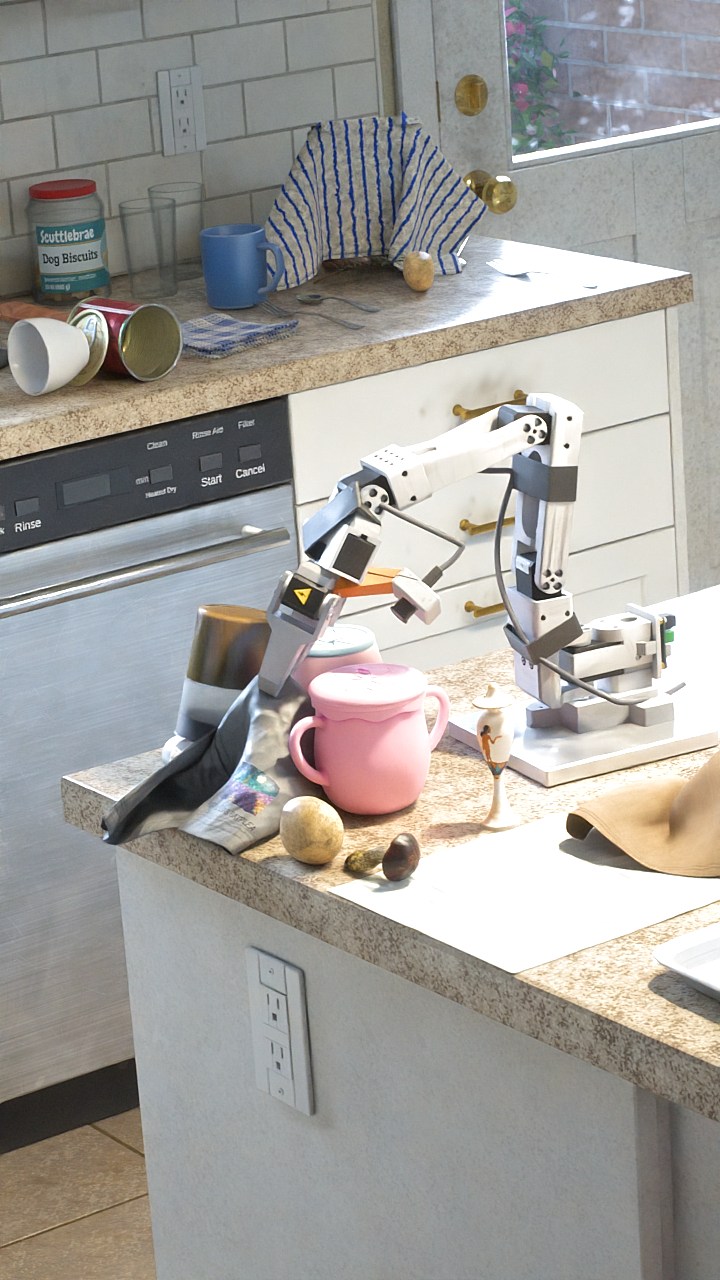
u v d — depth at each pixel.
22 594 3.851
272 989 2.535
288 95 4.747
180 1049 2.684
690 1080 2.110
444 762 2.654
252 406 4.048
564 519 2.595
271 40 4.712
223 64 4.675
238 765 2.540
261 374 4.039
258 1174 2.628
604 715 2.656
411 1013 2.400
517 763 2.616
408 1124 2.436
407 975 2.346
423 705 2.791
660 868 2.398
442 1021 2.370
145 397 3.950
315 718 2.522
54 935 4.031
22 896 3.994
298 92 4.756
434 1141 2.413
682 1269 2.260
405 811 2.555
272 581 4.115
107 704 4.011
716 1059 2.094
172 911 2.644
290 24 4.725
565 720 2.664
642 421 4.413
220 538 4.058
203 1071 2.661
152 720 4.053
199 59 4.650
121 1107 4.261
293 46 4.736
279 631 2.541
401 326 4.202
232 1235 2.683
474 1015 2.336
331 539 2.535
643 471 4.429
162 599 4.027
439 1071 2.387
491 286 4.398
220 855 2.515
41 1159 4.158
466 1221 2.402
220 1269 2.712
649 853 2.428
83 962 4.063
